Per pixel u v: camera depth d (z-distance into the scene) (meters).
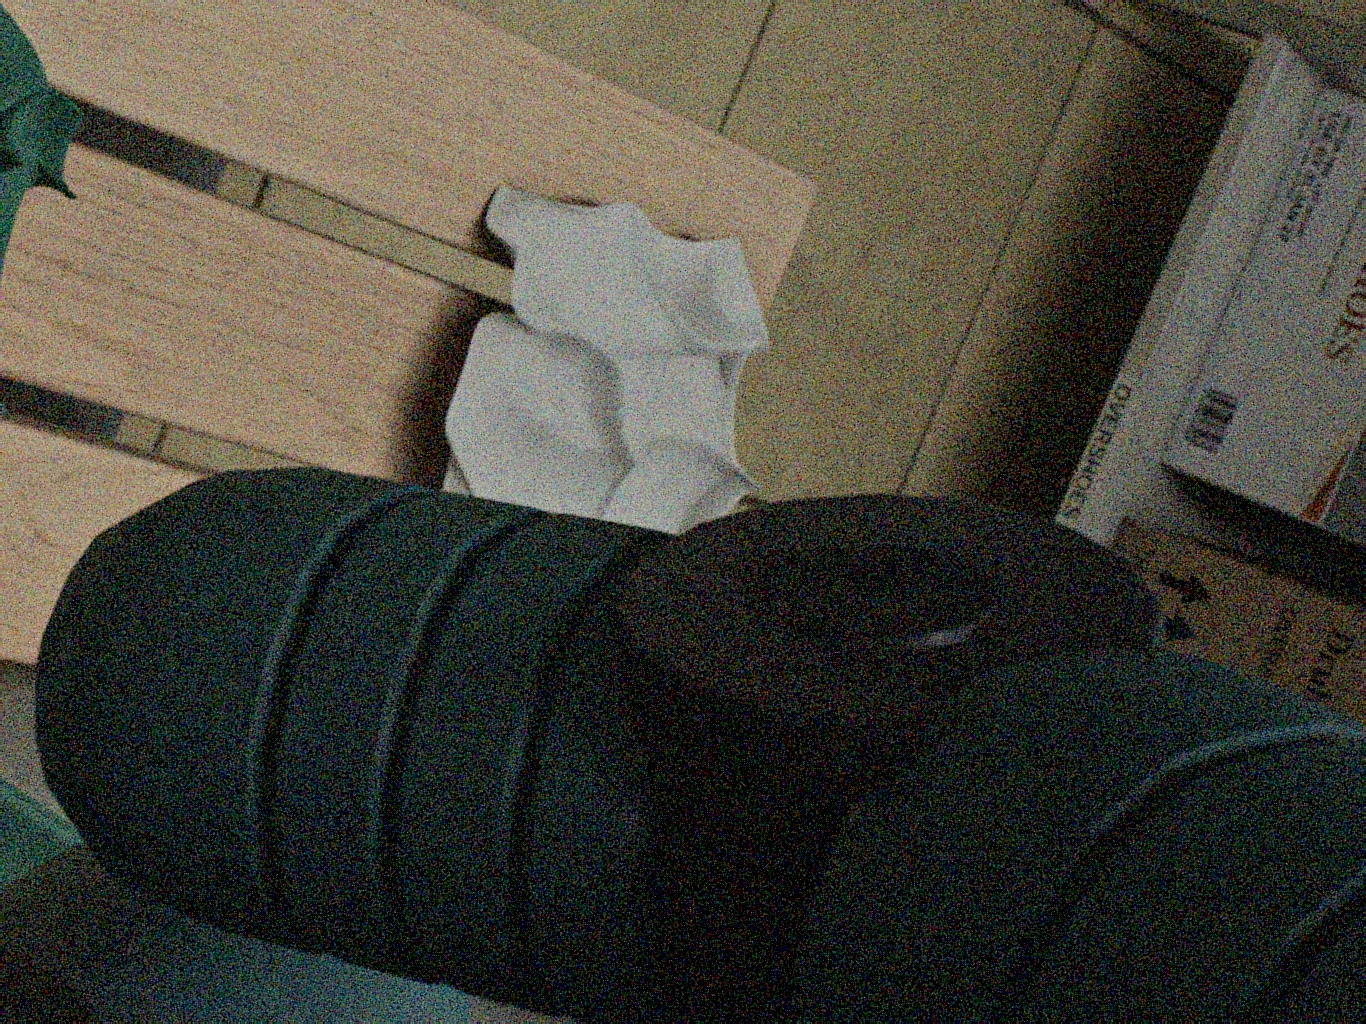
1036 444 2.849
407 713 0.181
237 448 2.136
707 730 0.169
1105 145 2.761
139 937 0.218
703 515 1.578
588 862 0.176
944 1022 0.158
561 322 1.459
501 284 2.267
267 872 0.187
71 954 0.217
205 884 0.190
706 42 2.335
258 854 0.187
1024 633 0.171
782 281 2.501
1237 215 2.640
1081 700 0.163
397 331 1.459
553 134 1.489
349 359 1.443
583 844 0.175
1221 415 2.667
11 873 0.841
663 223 1.568
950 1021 0.157
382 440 1.477
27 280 1.293
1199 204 2.623
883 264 2.589
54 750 0.194
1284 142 2.653
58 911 0.223
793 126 2.443
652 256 1.532
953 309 2.682
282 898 0.189
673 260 1.542
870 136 2.517
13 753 1.412
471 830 0.178
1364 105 2.644
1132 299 2.880
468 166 1.455
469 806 0.178
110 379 1.344
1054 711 0.162
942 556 0.178
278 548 0.189
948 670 0.169
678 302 1.532
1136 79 2.760
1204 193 2.622
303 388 1.428
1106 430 2.634
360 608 0.184
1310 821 0.151
